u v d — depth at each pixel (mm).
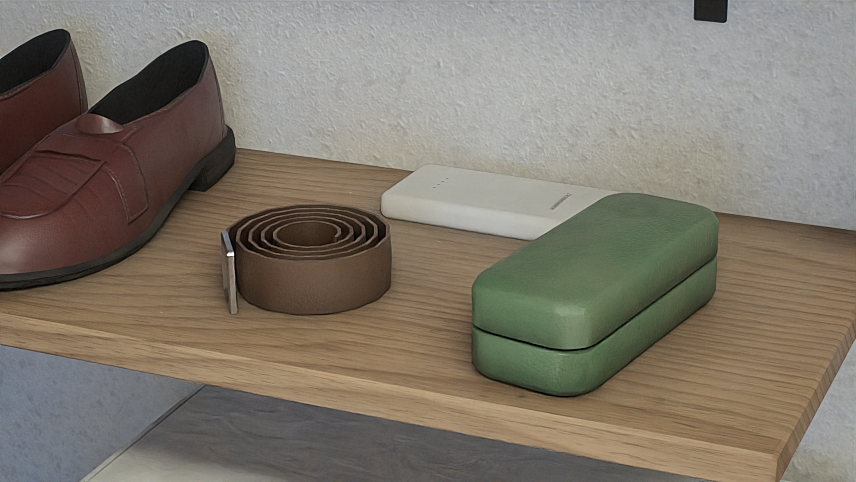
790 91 1097
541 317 891
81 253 1054
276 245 1021
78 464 1437
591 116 1156
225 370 961
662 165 1148
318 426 1207
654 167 1150
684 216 991
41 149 1093
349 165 1231
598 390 913
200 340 975
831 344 959
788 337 968
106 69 1295
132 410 1395
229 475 1147
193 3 1246
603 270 923
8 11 1312
